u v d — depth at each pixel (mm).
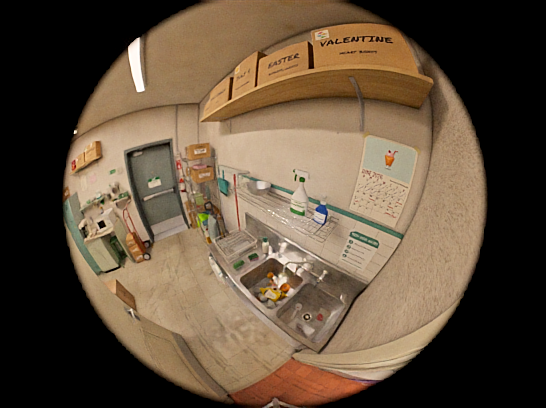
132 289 902
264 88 521
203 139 2116
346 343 271
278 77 461
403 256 362
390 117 376
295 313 839
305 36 393
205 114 1209
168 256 1885
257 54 476
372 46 124
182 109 1799
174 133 1903
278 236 1174
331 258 865
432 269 124
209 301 1324
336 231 787
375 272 615
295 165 888
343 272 764
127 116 952
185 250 2138
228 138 1427
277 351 772
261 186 1118
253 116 1027
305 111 696
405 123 328
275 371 497
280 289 1087
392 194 487
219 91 828
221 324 1042
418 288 142
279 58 403
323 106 605
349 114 525
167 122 1694
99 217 783
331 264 844
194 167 1749
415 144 327
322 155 726
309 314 839
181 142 2091
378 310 285
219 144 1643
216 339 820
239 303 1388
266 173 1122
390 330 124
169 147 2089
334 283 841
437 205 199
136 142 1346
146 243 1851
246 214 1486
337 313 693
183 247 2199
